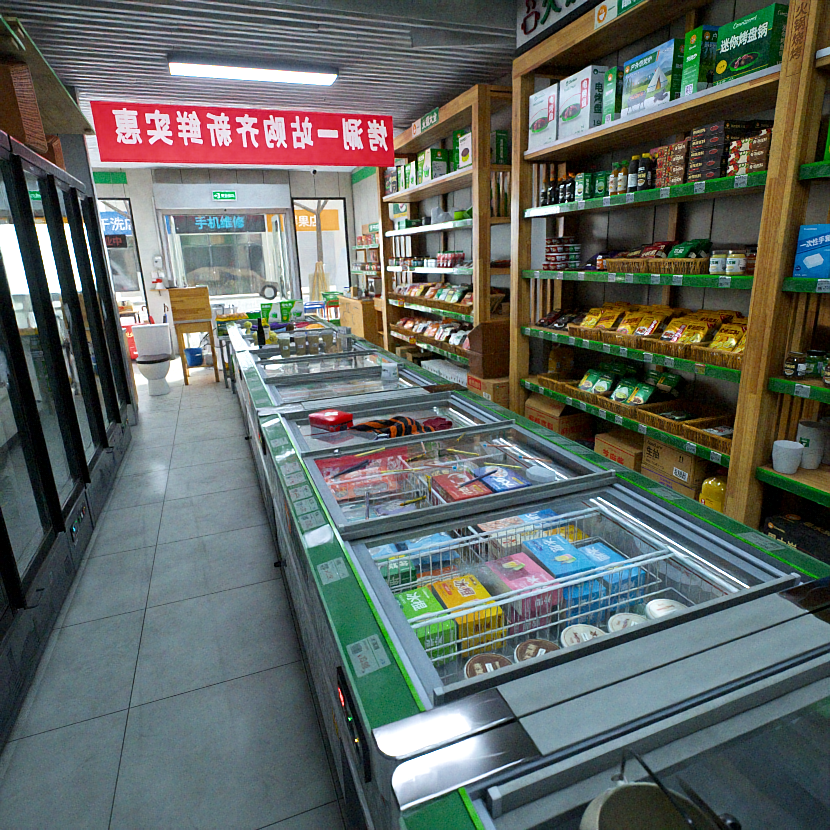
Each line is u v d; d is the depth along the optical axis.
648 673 0.843
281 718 1.820
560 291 4.017
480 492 1.857
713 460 2.525
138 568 2.749
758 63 2.106
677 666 0.856
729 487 2.427
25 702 1.928
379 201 6.525
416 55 3.978
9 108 2.687
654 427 2.873
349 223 9.498
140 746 1.735
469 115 4.805
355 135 5.475
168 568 2.739
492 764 0.702
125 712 1.868
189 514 3.316
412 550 1.376
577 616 1.243
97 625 2.325
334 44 3.745
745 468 2.339
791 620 0.948
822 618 0.949
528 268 3.861
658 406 3.037
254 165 8.405
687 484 2.750
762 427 2.277
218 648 2.160
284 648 2.146
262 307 5.860
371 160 5.589
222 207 8.475
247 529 3.104
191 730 1.787
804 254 2.043
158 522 3.228
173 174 8.392
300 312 6.015
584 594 1.313
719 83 2.263
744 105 2.402
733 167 2.260
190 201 8.298
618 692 0.810
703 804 0.573
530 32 3.373
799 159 1.990
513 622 1.294
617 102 2.840
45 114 3.646
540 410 3.909
